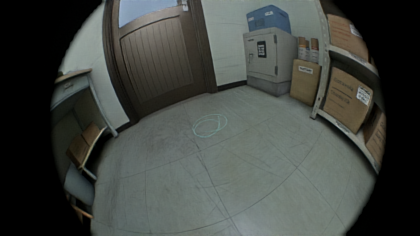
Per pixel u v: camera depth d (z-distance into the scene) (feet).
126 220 0.441
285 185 0.784
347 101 0.580
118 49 1.205
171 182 1.035
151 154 1.455
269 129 1.528
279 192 0.747
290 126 1.478
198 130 1.801
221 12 1.694
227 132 1.643
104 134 1.988
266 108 2.050
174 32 1.827
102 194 0.588
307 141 1.136
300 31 1.318
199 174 1.110
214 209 0.749
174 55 2.268
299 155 1.013
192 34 2.050
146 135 1.941
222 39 2.325
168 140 1.697
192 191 0.935
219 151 1.359
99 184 0.733
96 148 1.695
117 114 2.068
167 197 0.865
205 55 2.460
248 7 1.679
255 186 0.882
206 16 1.681
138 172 1.149
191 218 0.672
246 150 1.295
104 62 1.038
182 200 0.844
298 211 0.487
